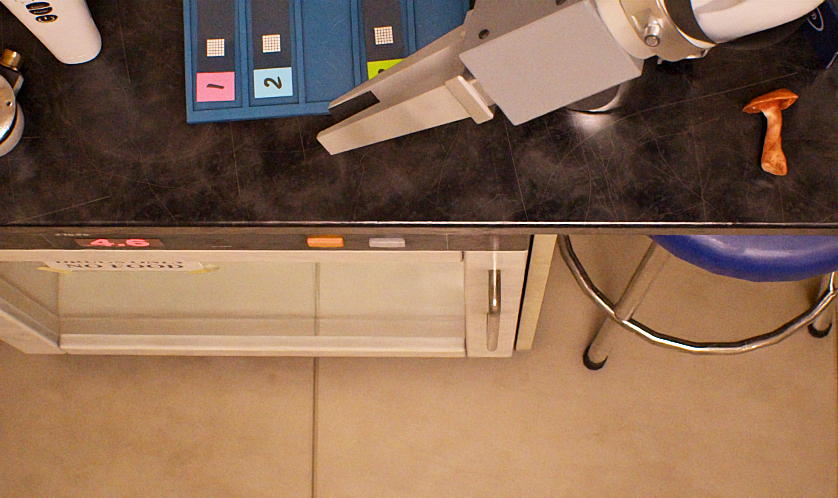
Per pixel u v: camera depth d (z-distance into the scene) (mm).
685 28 909
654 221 1247
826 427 2070
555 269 2115
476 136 1262
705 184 1251
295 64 1272
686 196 1249
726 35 921
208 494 2078
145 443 2092
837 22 1192
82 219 1260
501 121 1263
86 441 2094
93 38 1251
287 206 1257
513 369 2094
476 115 998
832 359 2084
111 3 1289
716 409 2078
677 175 1252
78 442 2094
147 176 1264
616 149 1257
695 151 1255
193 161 1265
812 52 1266
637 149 1257
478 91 989
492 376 2094
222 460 2085
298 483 2078
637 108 1262
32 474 2089
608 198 1251
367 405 2092
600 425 2079
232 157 1265
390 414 2089
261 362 2105
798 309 2097
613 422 2079
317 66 1271
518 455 2076
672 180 1252
